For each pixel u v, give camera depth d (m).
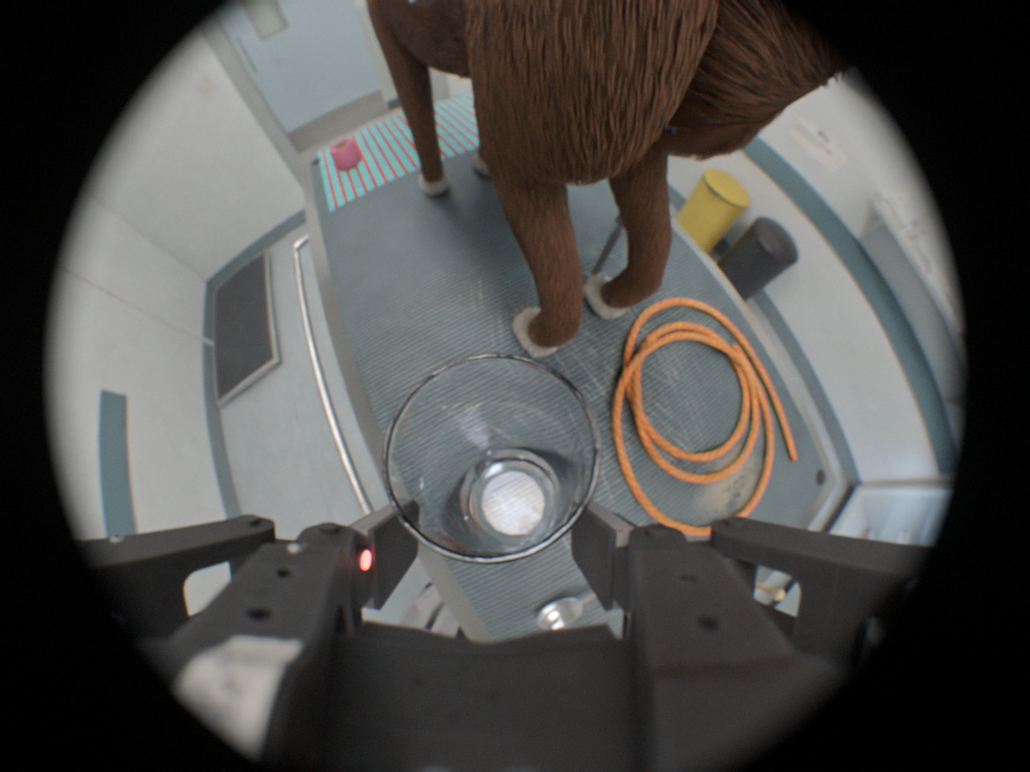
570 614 0.242
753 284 1.063
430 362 0.334
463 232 0.392
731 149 0.107
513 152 0.118
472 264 0.374
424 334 0.345
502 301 0.356
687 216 1.208
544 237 0.167
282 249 1.505
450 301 0.358
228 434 1.148
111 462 0.450
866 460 0.821
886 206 0.386
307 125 1.683
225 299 1.333
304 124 1.658
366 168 0.459
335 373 1.235
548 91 0.072
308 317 0.390
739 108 0.058
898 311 0.525
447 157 0.455
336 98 1.618
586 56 0.053
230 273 1.453
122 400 0.575
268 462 1.109
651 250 0.210
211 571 0.682
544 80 0.069
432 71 1.108
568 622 0.237
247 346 1.222
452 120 0.504
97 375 0.479
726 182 0.947
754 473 0.281
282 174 1.182
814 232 0.789
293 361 1.261
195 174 0.814
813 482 0.268
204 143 0.730
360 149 0.487
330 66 1.336
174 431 0.825
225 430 1.155
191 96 0.510
